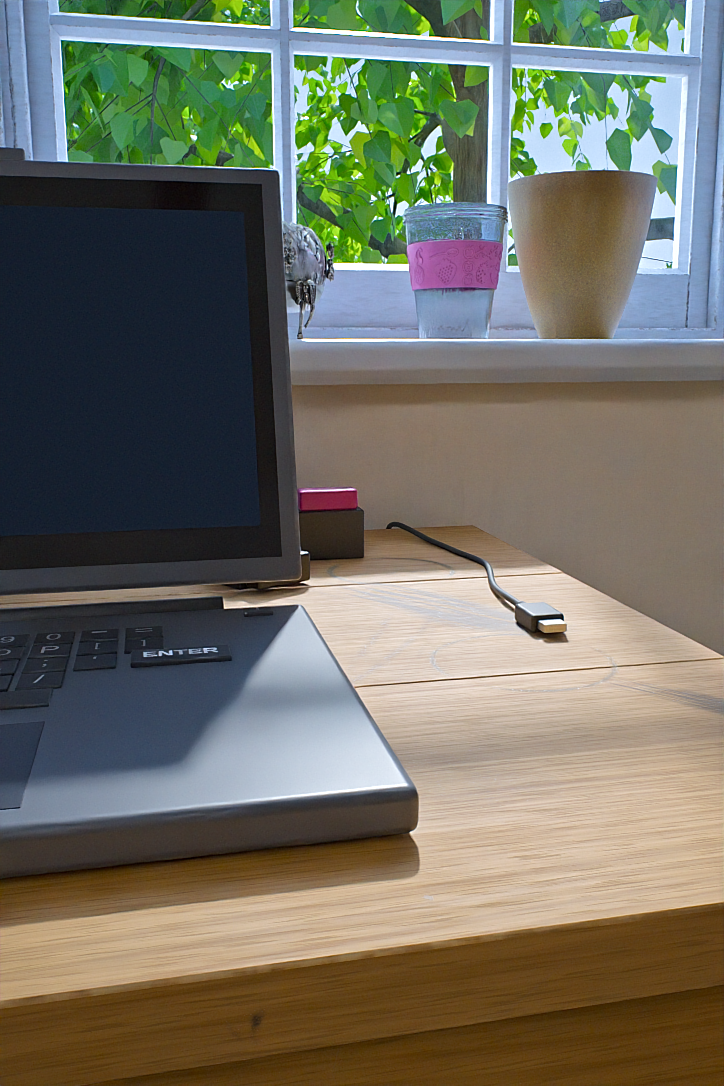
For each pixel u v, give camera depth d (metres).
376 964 0.228
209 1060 0.223
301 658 0.393
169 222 0.484
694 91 1.219
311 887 0.255
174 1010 0.219
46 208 0.472
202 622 0.447
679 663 0.439
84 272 0.473
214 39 1.090
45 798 0.270
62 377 0.467
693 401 0.859
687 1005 0.283
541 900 0.249
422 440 0.813
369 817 0.273
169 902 0.249
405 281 1.178
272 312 0.492
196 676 0.372
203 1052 0.223
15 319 0.465
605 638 0.479
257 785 0.277
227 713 0.333
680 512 0.877
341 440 0.798
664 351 0.810
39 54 1.047
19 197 0.470
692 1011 0.283
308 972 0.225
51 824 0.256
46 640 0.415
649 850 0.274
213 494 0.478
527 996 0.239
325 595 0.567
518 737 0.355
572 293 0.955
